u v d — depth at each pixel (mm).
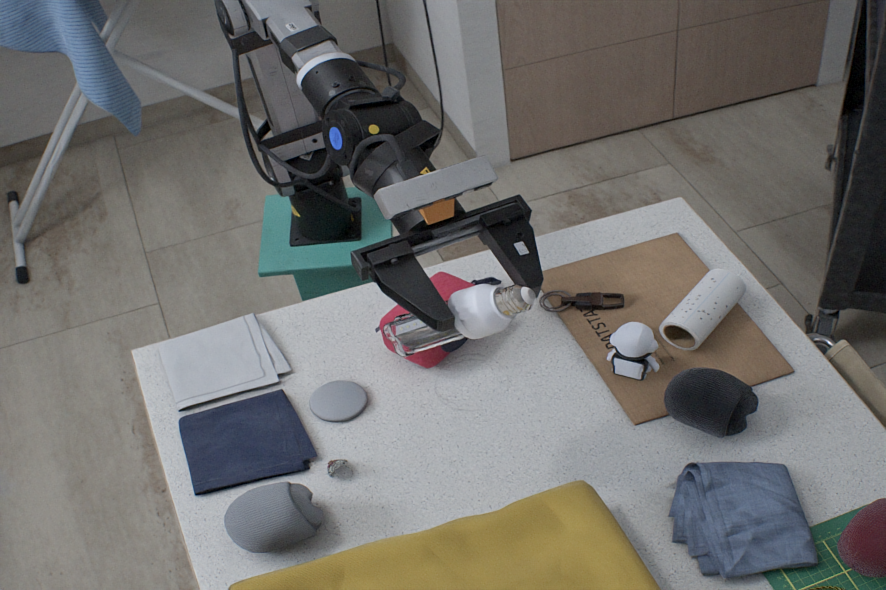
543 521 915
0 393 2157
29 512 1926
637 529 948
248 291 2309
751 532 913
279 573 892
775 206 2347
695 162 2483
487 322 837
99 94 1984
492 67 2287
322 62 947
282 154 1238
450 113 2561
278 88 1176
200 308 2285
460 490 999
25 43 1915
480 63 2267
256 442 1054
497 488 997
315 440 1059
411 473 1019
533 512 919
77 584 1802
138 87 2709
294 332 1169
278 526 930
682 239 1212
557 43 2290
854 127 2242
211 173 2629
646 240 1222
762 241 2270
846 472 965
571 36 2287
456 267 1219
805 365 1065
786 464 980
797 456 986
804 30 2491
